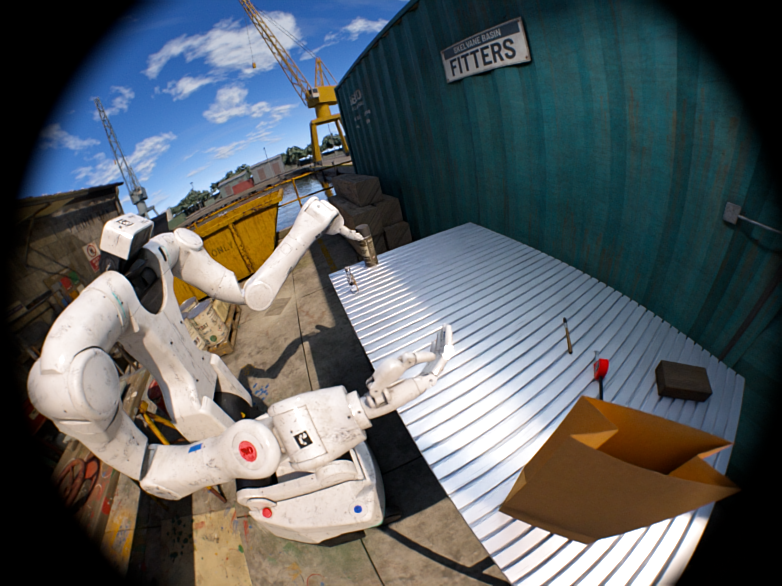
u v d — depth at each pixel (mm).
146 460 226
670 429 120
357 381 1551
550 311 716
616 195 737
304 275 2994
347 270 958
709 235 390
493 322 750
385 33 1422
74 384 102
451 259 1111
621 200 731
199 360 444
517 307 776
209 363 490
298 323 2190
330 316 2187
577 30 435
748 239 261
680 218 499
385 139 2533
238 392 565
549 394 499
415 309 864
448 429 497
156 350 310
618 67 417
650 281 703
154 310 321
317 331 2047
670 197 497
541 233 1248
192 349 427
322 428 272
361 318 879
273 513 599
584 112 680
